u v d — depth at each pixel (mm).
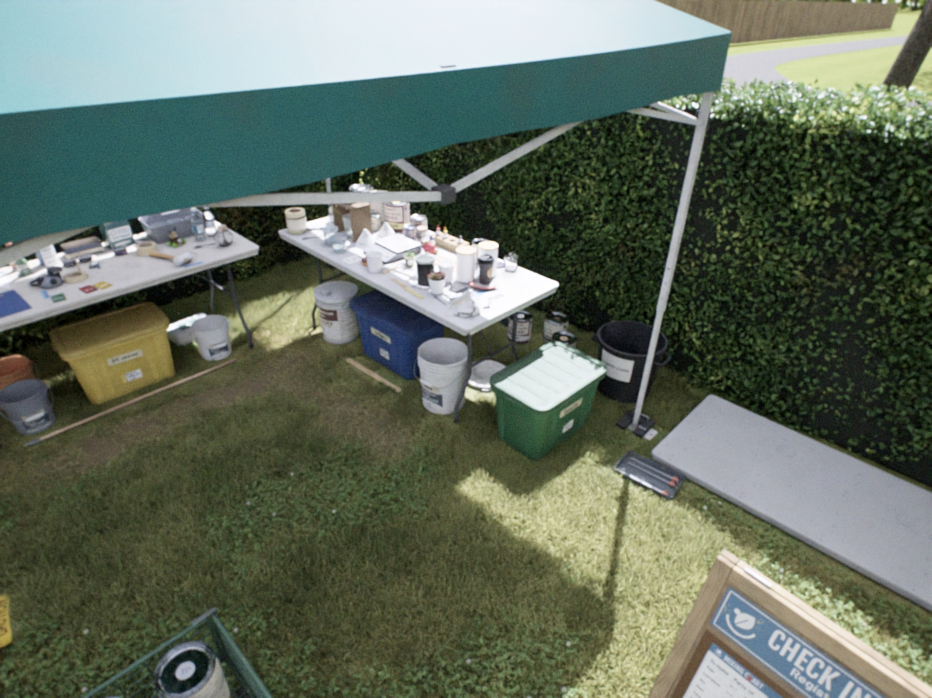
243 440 3199
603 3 2077
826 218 2873
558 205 4017
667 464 3088
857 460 3108
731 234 3257
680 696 1445
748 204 3129
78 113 885
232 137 1066
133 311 3648
